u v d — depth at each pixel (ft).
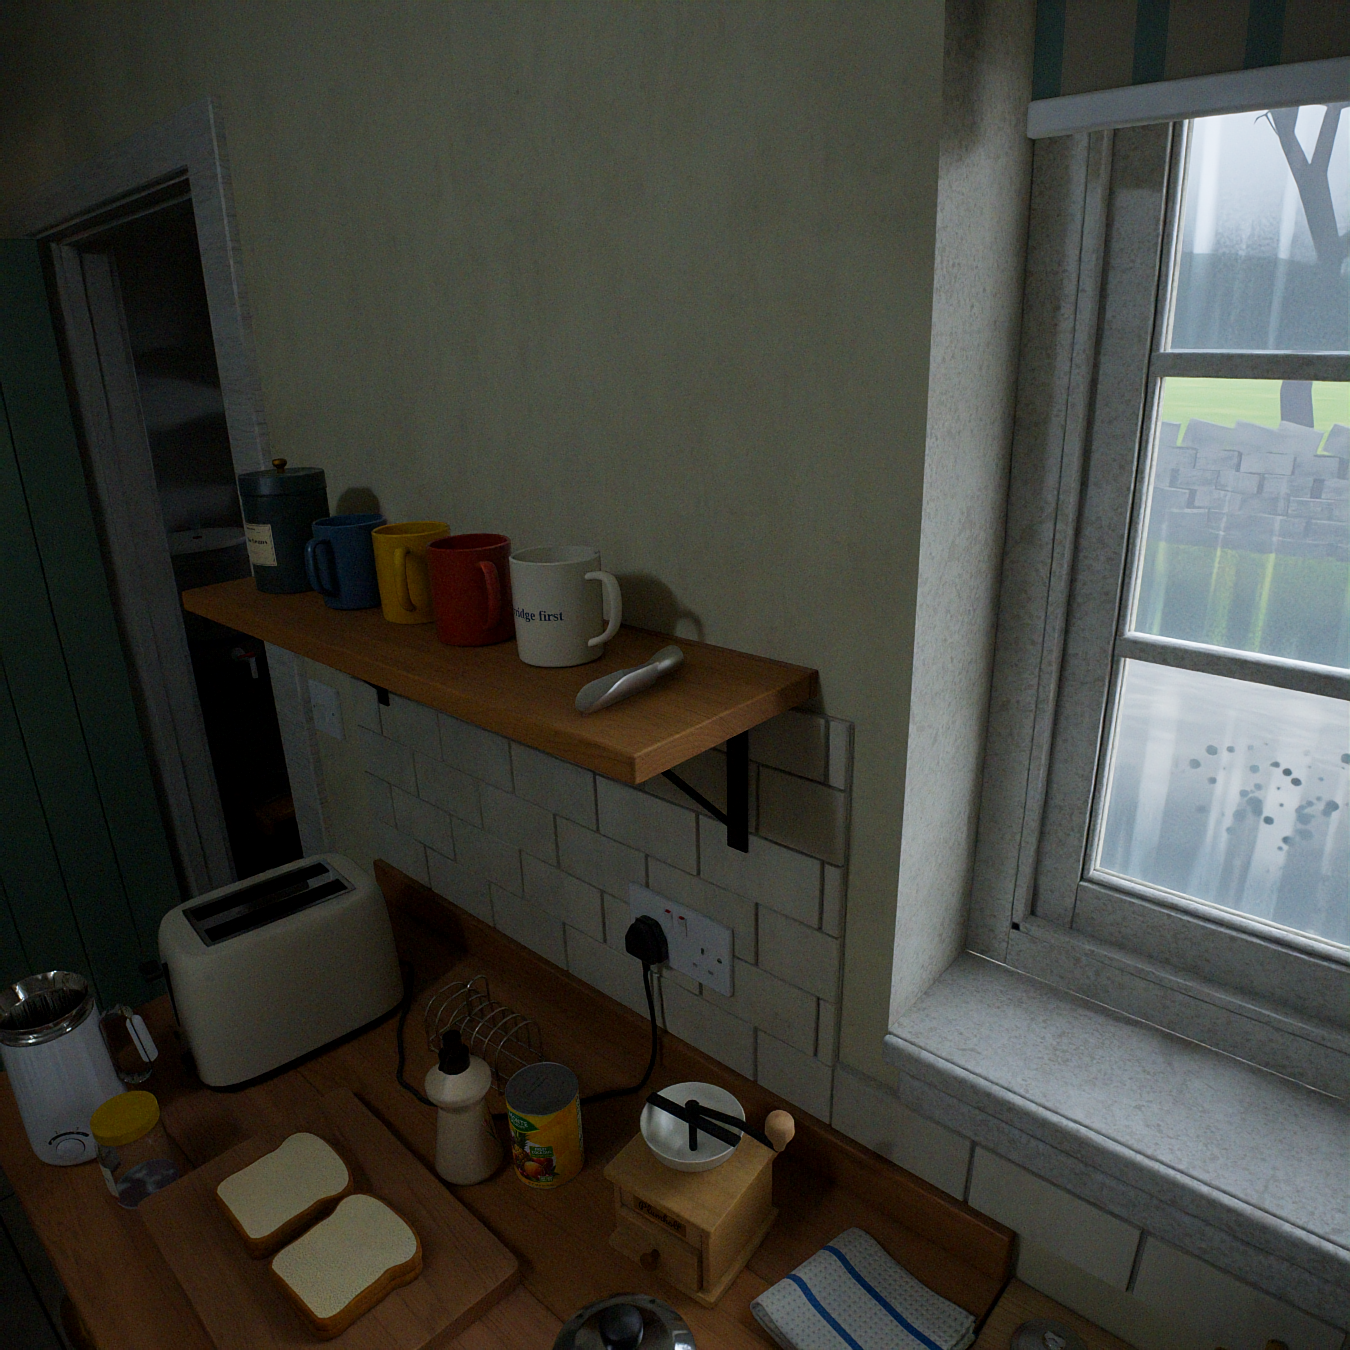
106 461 6.720
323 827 5.228
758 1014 3.208
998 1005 2.959
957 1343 2.559
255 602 3.594
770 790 2.888
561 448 3.153
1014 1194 2.670
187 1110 3.500
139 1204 2.997
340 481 4.184
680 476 2.835
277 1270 2.684
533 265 3.007
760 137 2.343
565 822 3.663
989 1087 2.631
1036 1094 2.595
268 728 10.651
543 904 3.930
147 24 4.312
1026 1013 2.917
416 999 4.118
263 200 4.004
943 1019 2.907
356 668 2.946
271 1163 3.063
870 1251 2.844
